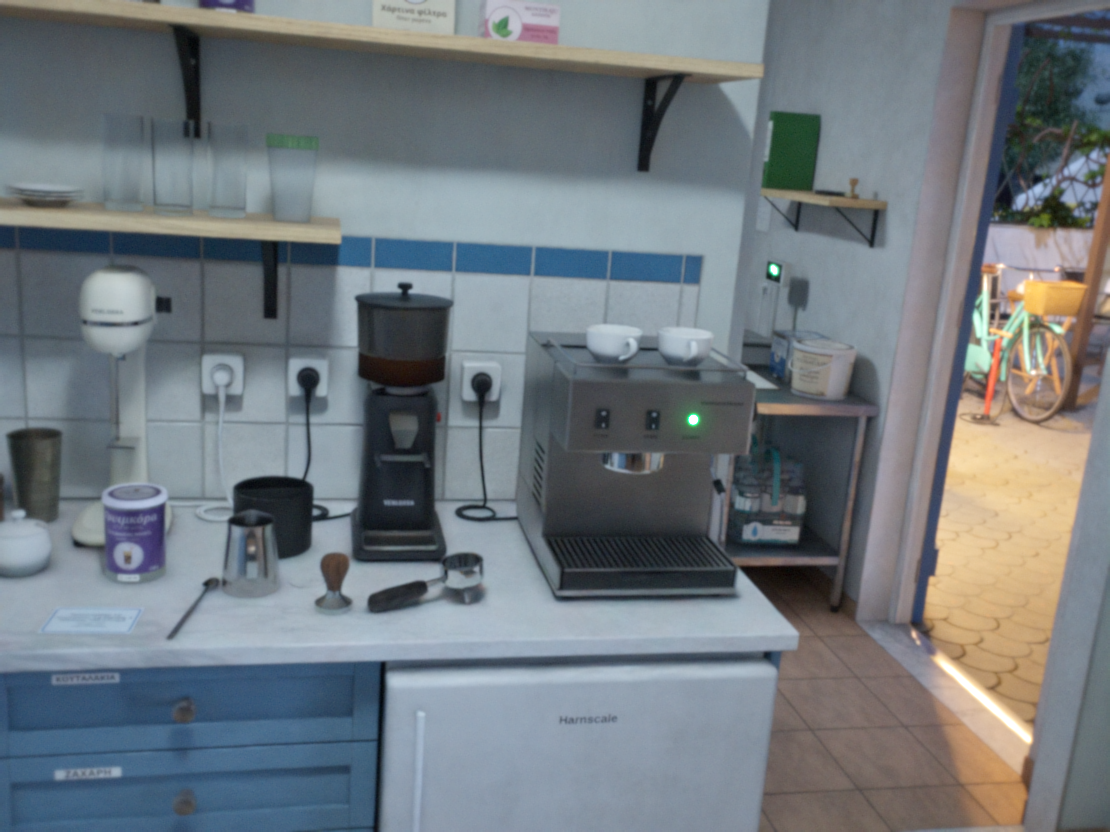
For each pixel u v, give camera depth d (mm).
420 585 1633
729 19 2020
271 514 1758
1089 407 8102
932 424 3788
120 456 1871
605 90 2007
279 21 1630
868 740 3148
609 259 2082
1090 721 2608
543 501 1801
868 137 3951
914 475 3831
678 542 1862
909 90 3682
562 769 1617
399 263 2003
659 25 1998
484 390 2027
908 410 3795
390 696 1534
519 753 1596
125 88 1848
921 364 3759
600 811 1649
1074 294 7127
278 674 1548
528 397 1954
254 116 1899
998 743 3191
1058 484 5974
